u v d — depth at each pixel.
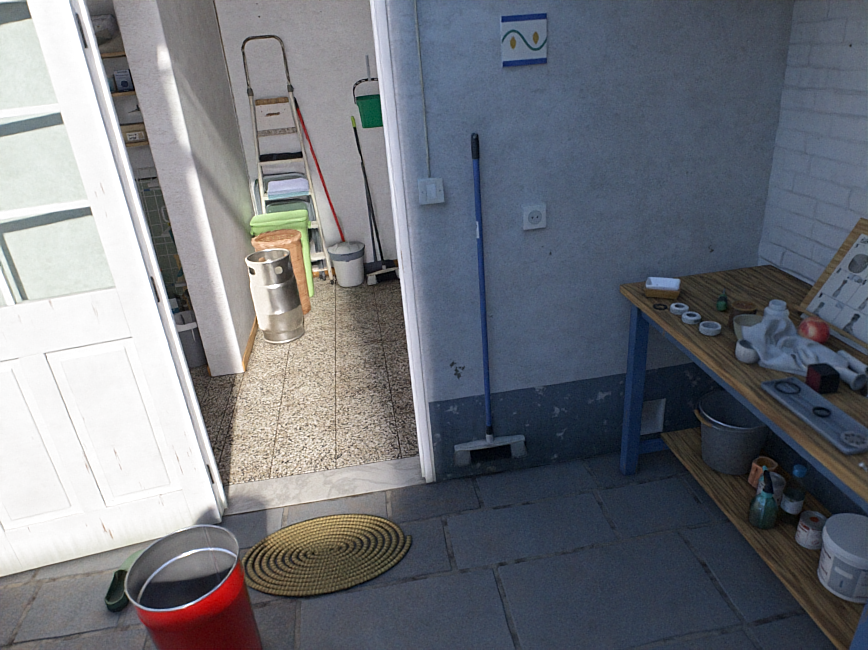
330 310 4.476
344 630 1.982
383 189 4.944
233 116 4.467
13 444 2.111
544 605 2.008
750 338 1.702
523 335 2.393
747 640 1.827
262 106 4.457
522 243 2.231
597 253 2.293
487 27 1.907
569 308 2.373
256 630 1.814
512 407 2.526
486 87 1.982
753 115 2.164
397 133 2.001
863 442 1.314
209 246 3.346
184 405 2.236
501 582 2.115
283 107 4.480
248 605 1.754
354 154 4.791
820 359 1.602
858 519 1.779
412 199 2.101
